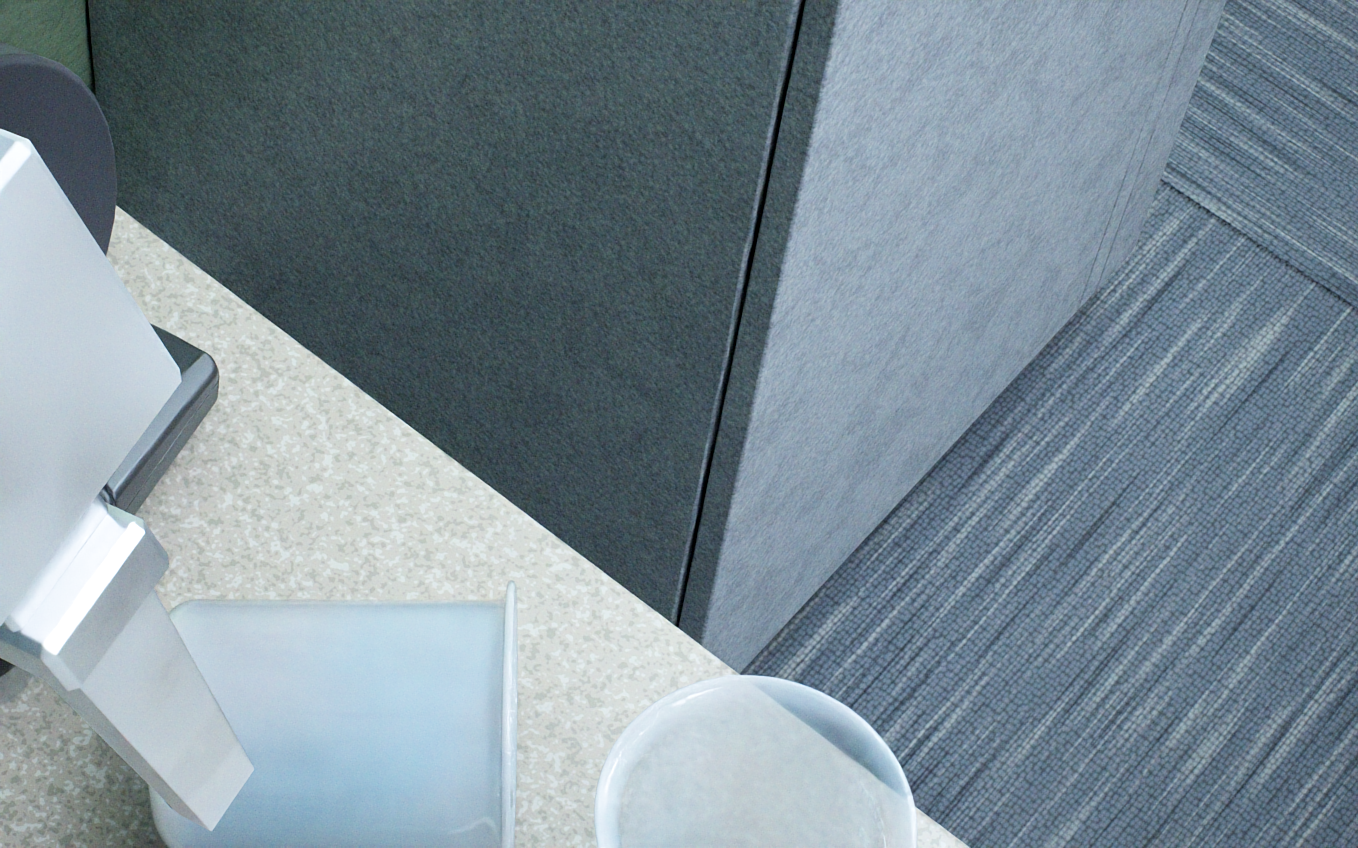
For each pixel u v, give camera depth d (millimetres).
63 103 407
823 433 1649
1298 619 1946
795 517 1707
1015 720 1884
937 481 1977
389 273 1661
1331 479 2010
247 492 850
